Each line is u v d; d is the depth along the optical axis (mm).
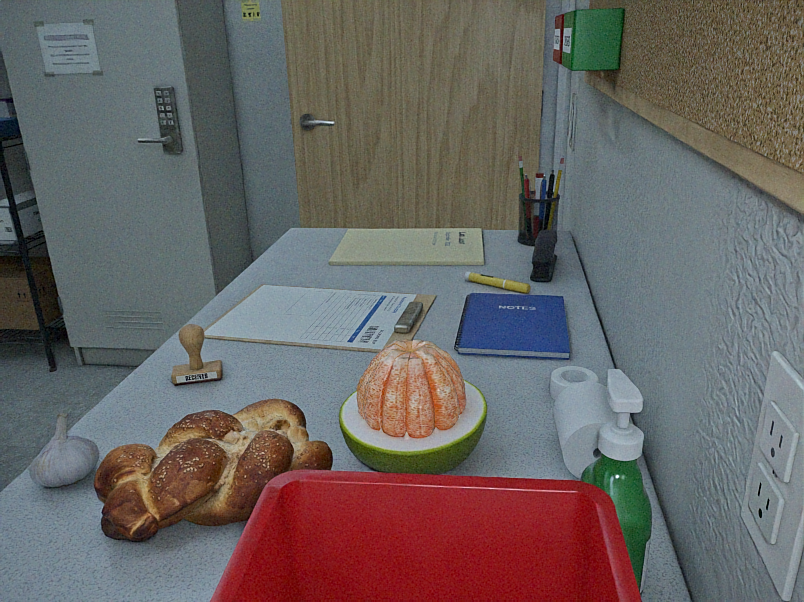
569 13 871
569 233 1455
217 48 2658
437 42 2514
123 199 2609
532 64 2498
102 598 532
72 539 596
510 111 2570
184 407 807
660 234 664
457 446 628
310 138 2712
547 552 450
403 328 978
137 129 2497
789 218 369
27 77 2483
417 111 2617
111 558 573
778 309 380
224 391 841
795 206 329
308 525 464
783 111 343
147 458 611
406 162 2696
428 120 2624
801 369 349
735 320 448
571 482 443
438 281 1195
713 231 499
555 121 2616
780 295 378
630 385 490
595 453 649
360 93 2621
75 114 2509
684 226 578
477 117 2595
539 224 1366
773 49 357
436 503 448
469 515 448
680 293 586
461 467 679
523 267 1253
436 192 2724
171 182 2555
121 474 596
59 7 2372
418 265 1281
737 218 450
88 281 2767
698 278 534
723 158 438
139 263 2703
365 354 928
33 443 2391
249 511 594
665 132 654
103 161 2563
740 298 440
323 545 468
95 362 2964
